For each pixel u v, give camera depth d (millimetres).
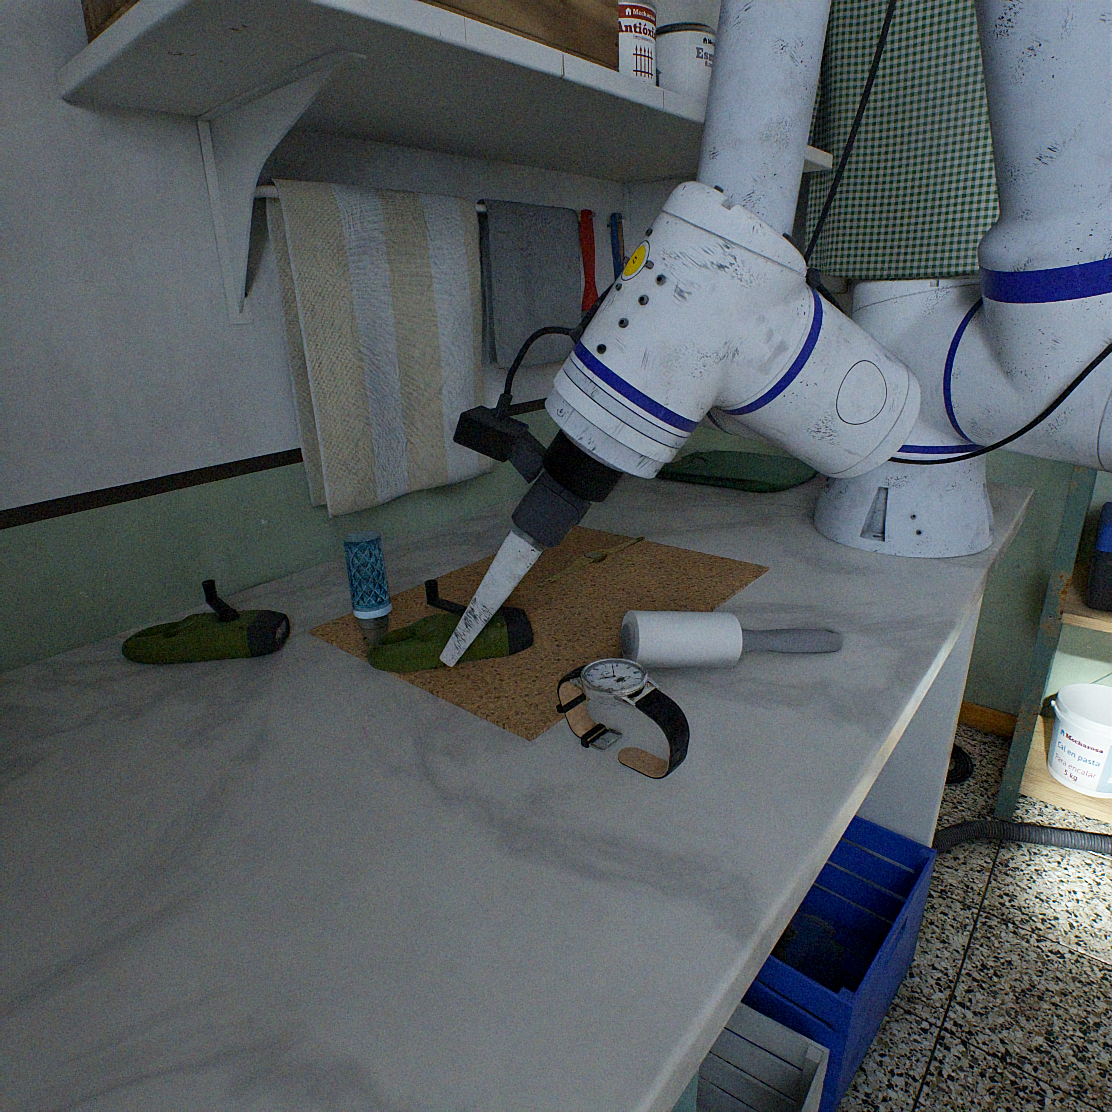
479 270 819
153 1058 263
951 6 1140
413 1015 280
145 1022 278
